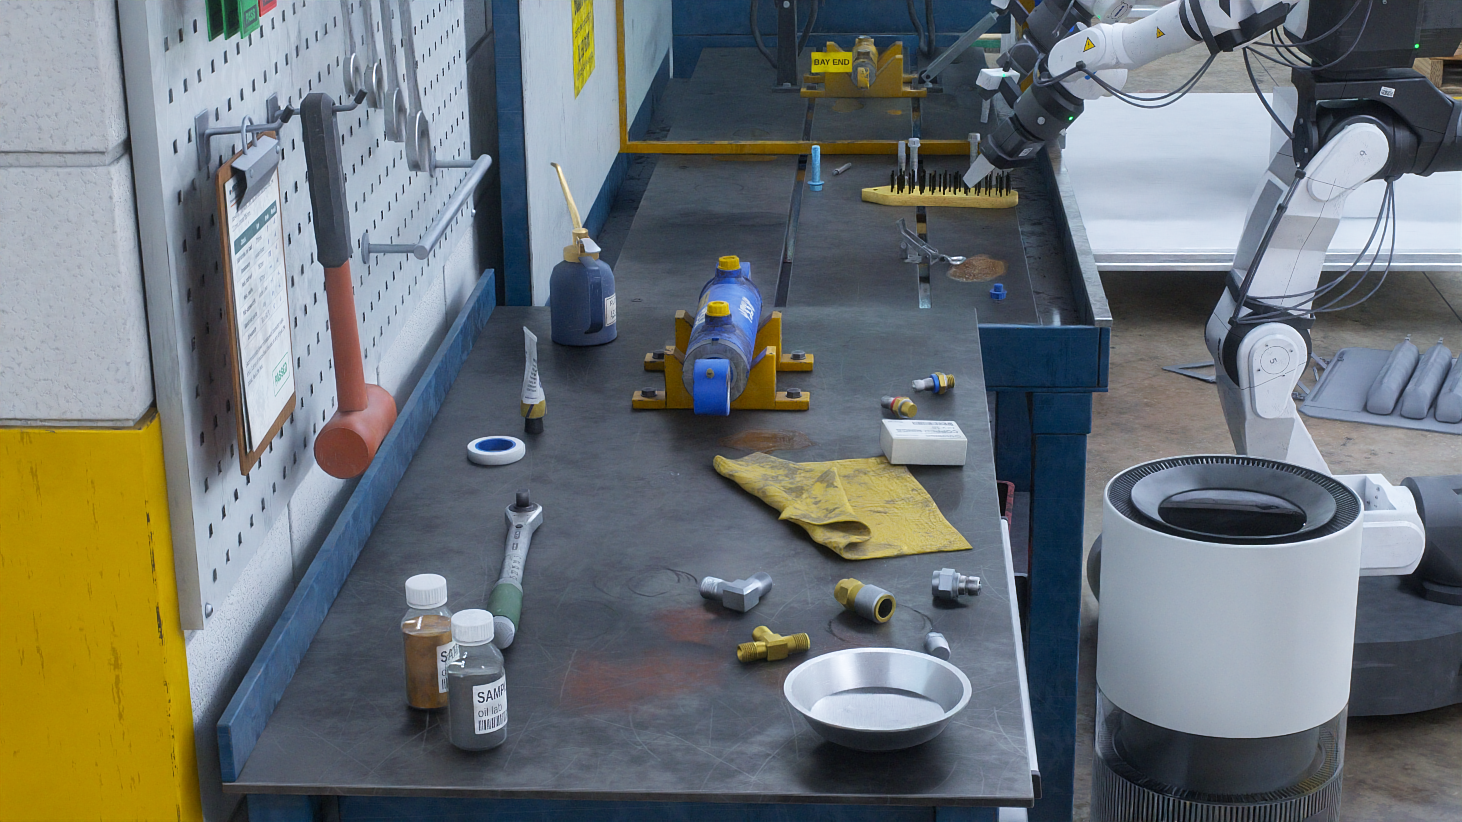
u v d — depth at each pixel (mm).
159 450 1769
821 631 2097
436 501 2411
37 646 1790
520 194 3102
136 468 1737
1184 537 2181
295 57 2096
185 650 1839
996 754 1871
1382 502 3939
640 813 1921
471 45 3119
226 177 1753
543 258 3227
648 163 4400
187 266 1776
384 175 2474
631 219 4010
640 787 1829
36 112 1657
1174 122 7145
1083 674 4077
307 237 2145
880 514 2357
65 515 1753
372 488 2333
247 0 1738
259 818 1882
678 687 1994
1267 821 2202
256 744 1906
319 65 2185
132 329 1718
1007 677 2003
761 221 3696
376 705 1970
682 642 2080
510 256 3131
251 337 1817
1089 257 3390
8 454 1740
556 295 2889
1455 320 5990
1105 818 2288
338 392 2084
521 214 3111
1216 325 3836
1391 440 5161
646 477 2466
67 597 1775
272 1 1855
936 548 2270
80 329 1708
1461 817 3583
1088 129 7069
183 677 1834
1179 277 6397
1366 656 3786
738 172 4009
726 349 2567
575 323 2887
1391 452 5090
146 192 1714
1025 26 4034
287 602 2173
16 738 1817
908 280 3370
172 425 1772
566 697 1979
